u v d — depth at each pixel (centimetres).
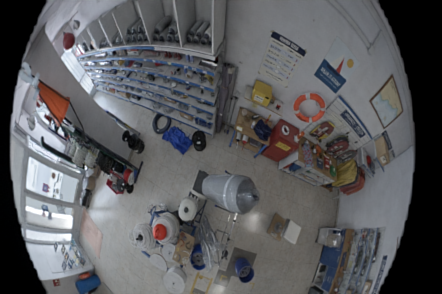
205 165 289.7
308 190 268.1
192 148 301.6
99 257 194.3
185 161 291.9
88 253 188.8
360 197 153.5
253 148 272.1
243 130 228.2
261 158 295.4
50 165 106.8
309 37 85.0
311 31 78.2
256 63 152.8
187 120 293.6
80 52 176.6
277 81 158.7
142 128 317.7
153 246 164.5
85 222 220.9
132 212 250.5
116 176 266.4
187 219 160.9
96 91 378.5
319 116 147.4
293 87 151.2
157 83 220.4
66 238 131.3
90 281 126.8
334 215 237.6
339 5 31.2
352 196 188.8
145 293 184.5
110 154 198.9
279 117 216.4
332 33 61.2
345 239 138.1
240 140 277.4
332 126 147.3
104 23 105.7
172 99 243.9
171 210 257.8
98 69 247.1
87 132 143.9
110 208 247.5
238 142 276.0
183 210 162.9
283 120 213.9
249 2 89.7
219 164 290.7
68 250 114.7
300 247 223.2
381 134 64.5
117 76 239.0
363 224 111.4
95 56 204.1
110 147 213.0
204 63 156.9
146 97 284.1
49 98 39.9
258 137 224.4
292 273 202.0
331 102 124.9
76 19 96.6
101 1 88.2
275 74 151.3
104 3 94.9
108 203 251.0
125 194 262.6
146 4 91.2
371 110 69.3
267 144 220.5
